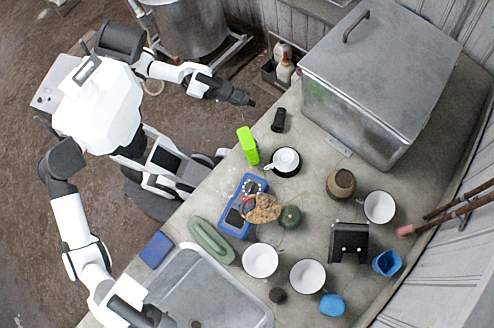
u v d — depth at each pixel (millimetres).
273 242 889
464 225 586
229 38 2076
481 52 944
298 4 1243
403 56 759
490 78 968
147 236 1868
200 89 1130
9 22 3207
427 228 753
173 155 1281
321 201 910
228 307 1027
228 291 1047
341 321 784
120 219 1928
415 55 757
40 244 1942
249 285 855
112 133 817
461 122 927
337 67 769
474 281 380
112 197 1988
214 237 868
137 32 838
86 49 806
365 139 830
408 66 747
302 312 809
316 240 874
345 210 891
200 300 1046
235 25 2016
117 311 488
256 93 2104
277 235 894
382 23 807
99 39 810
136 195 1785
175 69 1132
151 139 2092
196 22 1602
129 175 1664
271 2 1765
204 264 1090
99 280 604
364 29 805
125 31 824
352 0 1045
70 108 751
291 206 872
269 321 810
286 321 806
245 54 2233
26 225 2012
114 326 506
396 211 867
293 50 2072
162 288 996
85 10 2803
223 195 954
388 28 798
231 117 2066
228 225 876
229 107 2093
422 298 543
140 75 1116
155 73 1137
